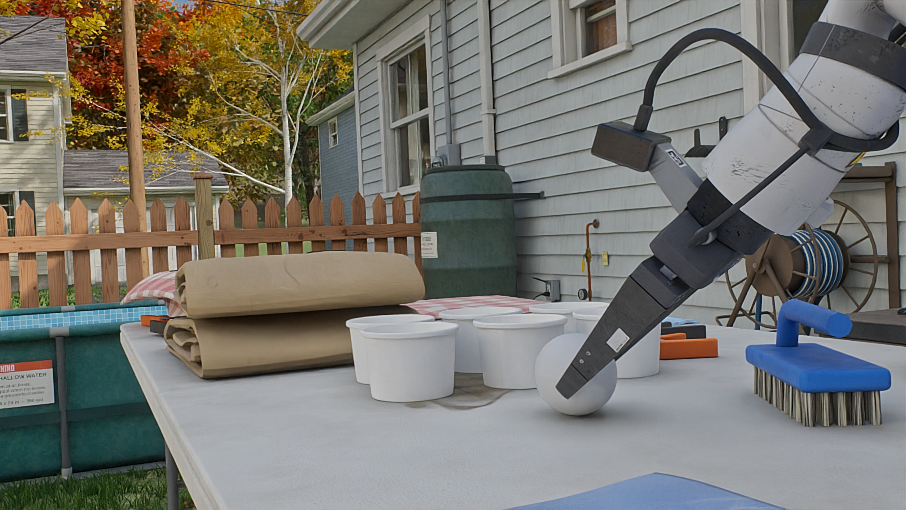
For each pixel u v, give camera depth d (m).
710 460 0.508
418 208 5.599
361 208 5.443
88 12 30.801
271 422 0.673
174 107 35.135
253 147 39.471
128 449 3.431
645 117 0.587
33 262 4.695
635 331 0.552
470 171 4.869
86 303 4.804
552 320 0.827
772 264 2.856
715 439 0.557
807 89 0.499
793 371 0.588
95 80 32.521
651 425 0.605
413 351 0.726
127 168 18.886
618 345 0.565
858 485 0.448
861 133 0.497
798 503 0.423
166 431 0.766
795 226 0.536
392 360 0.729
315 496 0.471
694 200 0.561
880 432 0.557
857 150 0.496
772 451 0.522
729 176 0.529
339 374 0.902
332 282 0.949
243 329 0.931
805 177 0.511
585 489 0.462
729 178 0.529
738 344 0.995
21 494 2.938
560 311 0.884
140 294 1.444
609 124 0.586
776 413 0.626
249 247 5.163
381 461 0.539
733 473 0.479
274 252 5.223
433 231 4.929
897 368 0.790
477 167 4.889
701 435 0.570
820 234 2.890
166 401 0.789
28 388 3.276
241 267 0.951
